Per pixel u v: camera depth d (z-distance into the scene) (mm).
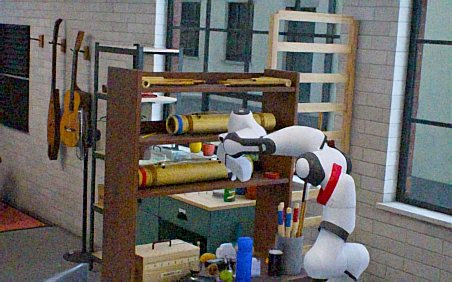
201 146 5543
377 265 4186
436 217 3864
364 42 4177
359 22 4197
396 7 3997
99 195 5817
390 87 4054
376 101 4133
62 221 7101
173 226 4919
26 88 7503
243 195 4803
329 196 2622
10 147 7936
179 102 5478
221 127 3396
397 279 4084
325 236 2630
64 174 7022
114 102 3147
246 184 3438
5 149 8039
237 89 3325
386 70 4069
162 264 3251
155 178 3194
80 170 6778
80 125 5908
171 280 3295
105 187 3241
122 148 3117
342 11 4289
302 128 2762
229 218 4548
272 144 2805
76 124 5977
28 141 7588
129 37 6035
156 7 5724
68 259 6133
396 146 4132
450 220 3814
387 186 4136
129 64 6056
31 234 6834
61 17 6909
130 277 3125
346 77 4203
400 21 3999
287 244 3447
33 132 7488
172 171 3255
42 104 7302
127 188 3103
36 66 7361
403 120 4124
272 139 2811
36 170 7479
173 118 3267
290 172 3588
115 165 3167
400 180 4160
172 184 3320
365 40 4170
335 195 2612
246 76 3626
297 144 2741
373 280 4214
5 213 7495
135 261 3232
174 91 3125
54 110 6869
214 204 4514
